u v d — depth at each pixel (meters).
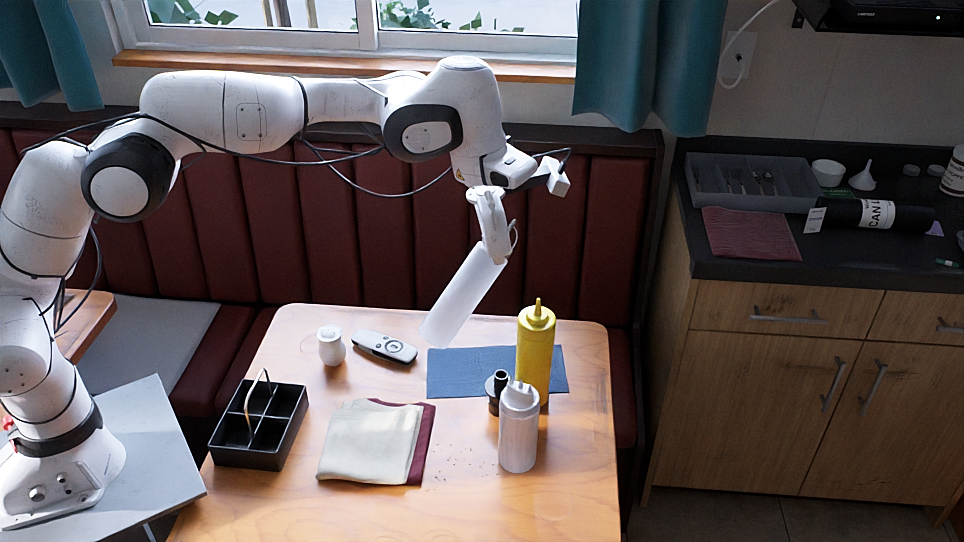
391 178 1.933
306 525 1.248
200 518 1.258
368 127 1.882
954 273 1.557
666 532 2.090
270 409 1.406
